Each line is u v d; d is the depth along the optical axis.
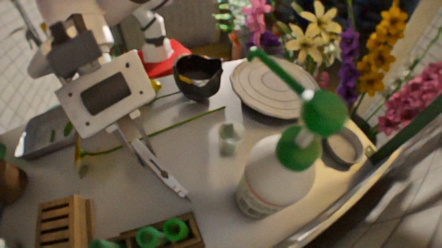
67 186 0.247
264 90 0.386
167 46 0.864
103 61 0.199
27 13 0.493
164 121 0.363
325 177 0.285
